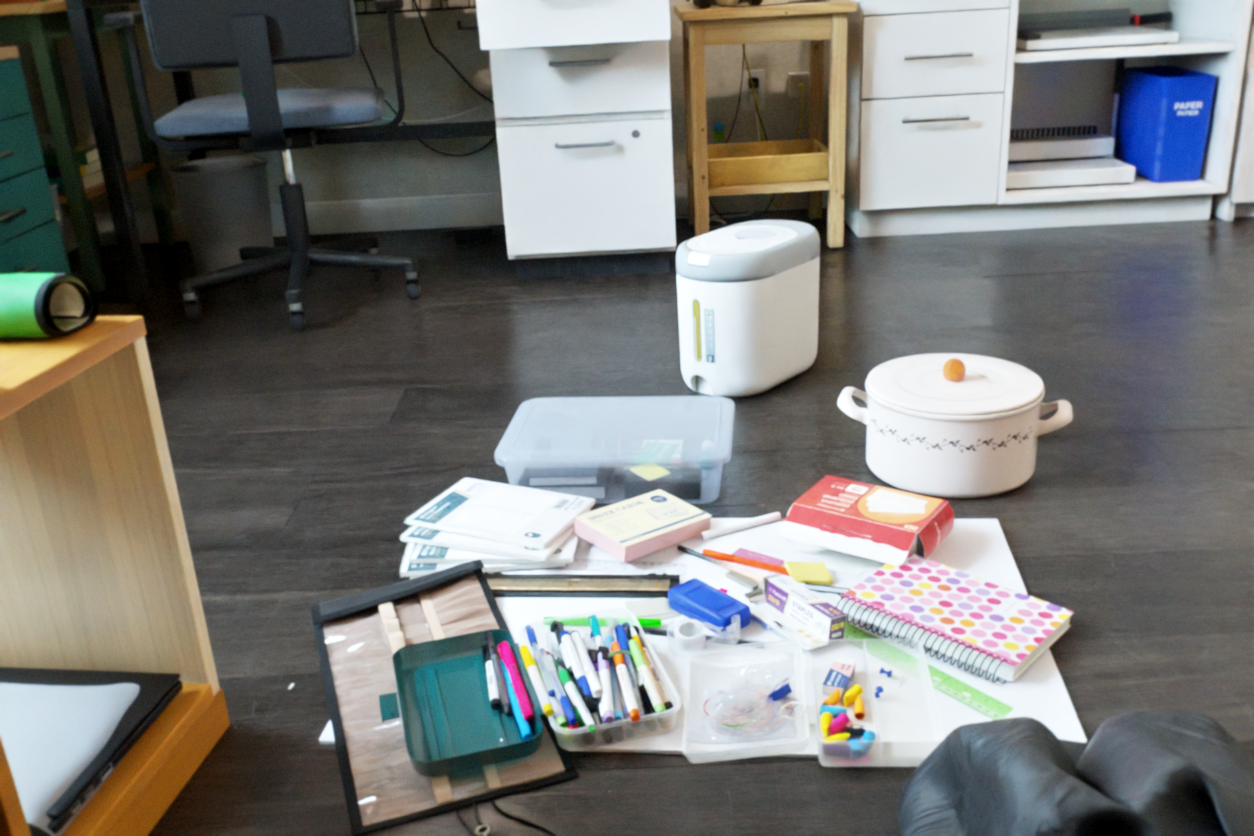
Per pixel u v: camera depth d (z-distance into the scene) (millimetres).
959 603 1334
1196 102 3012
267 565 1571
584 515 1557
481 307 2691
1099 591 1398
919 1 2863
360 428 2021
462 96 3392
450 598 1432
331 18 2355
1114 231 3043
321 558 1581
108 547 1156
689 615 1370
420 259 3161
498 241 3314
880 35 2892
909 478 1658
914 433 1629
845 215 3303
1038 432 1651
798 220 3362
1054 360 2156
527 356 2339
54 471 1131
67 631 1204
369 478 1821
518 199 2779
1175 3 3227
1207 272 2644
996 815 930
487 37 2491
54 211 2615
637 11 2472
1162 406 1923
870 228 3121
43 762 1046
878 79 2931
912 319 2433
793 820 1061
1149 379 2040
